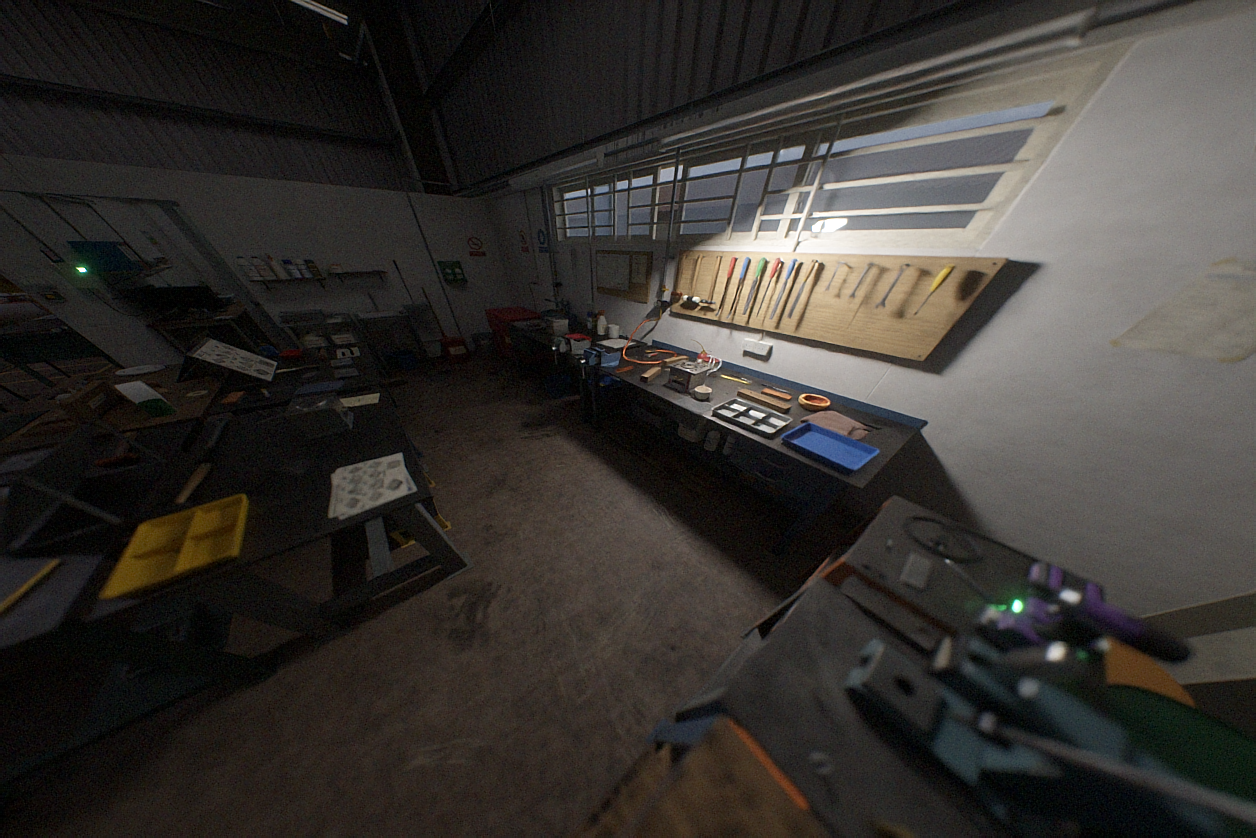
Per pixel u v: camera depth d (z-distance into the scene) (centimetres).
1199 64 69.7
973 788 50.4
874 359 141.9
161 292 337.5
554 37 209.1
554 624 128.2
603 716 103.3
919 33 98.7
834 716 59.1
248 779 89.9
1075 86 84.8
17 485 74.6
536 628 126.7
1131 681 83.0
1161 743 60.4
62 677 109.9
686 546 162.8
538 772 92.1
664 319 230.9
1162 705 65.6
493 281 414.7
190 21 267.1
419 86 358.2
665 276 206.3
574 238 281.7
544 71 229.7
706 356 204.9
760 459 139.2
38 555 79.8
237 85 423.8
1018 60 83.8
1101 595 69.0
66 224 289.1
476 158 362.6
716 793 40.2
